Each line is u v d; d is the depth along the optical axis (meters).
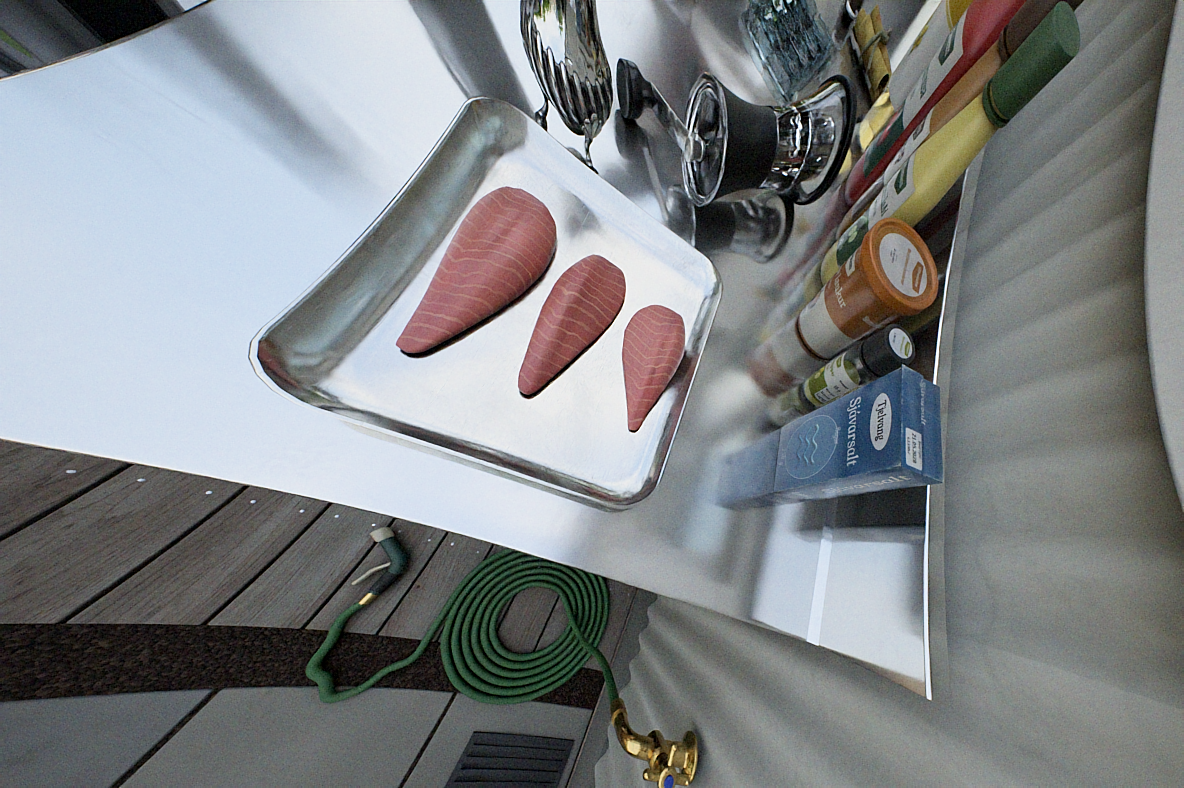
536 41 0.254
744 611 0.281
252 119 0.224
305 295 0.192
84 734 0.710
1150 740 0.191
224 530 0.786
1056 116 0.403
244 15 0.236
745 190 0.403
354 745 0.790
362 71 0.253
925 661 0.221
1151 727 0.190
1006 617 0.247
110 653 0.729
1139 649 0.206
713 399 0.317
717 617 0.560
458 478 0.217
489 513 0.219
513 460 0.223
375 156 0.243
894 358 0.277
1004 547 0.251
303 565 0.809
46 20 0.614
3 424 0.171
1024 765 0.217
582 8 0.245
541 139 0.280
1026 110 0.448
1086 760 0.209
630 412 0.267
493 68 0.294
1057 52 0.274
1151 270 0.248
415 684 0.838
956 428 0.322
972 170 0.409
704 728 0.474
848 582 0.294
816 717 0.342
